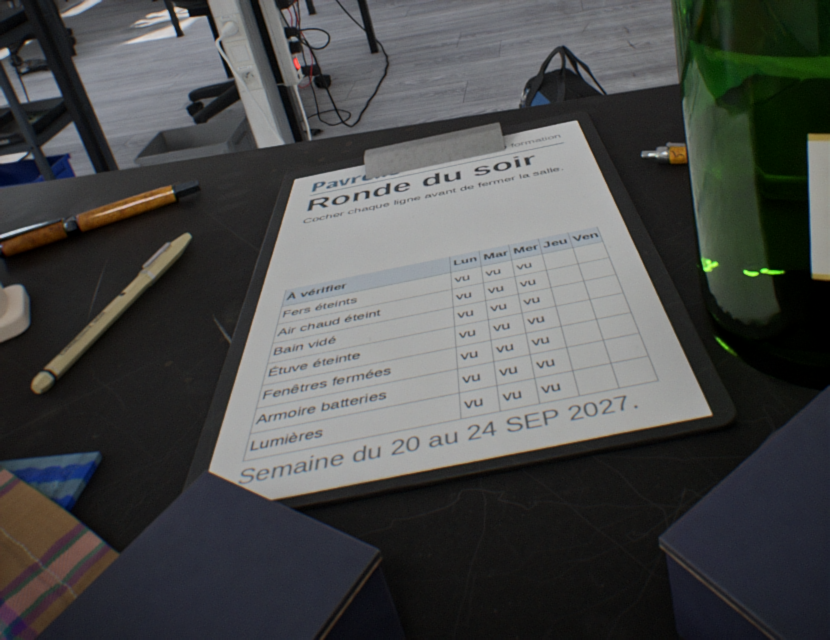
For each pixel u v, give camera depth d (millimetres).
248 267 507
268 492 333
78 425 403
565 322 390
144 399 410
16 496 358
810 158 282
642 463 312
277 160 650
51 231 592
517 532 296
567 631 259
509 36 3207
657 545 280
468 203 514
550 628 261
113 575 263
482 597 276
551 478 314
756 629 213
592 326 384
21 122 2353
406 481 324
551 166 536
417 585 285
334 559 251
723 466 303
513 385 359
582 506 300
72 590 310
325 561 251
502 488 315
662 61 2649
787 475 244
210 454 361
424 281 446
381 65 3213
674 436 318
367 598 249
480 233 479
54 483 363
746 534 230
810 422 260
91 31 4966
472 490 317
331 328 425
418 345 398
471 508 309
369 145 638
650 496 298
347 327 423
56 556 324
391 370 385
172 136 2687
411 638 268
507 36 3212
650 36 2880
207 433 373
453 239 479
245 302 466
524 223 479
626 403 336
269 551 258
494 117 637
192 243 552
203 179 646
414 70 3077
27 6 2262
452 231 488
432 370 379
